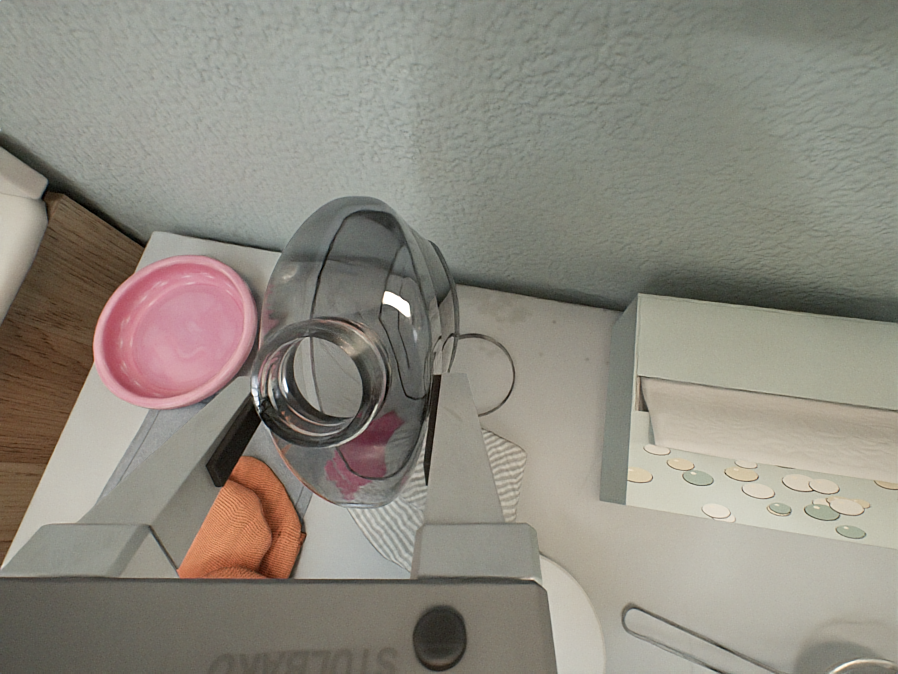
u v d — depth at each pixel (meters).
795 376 0.275
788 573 0.306
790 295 0.312
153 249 0.413
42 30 0.228
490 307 0.376
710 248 0.280
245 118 0.258
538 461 0.338
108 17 0.211
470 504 0.085
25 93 0.281
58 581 0.061
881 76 0.161
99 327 0.358
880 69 0.159
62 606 0.058
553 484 0.332
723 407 0.283
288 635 0.054
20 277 0.357
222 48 0.213
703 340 0.286
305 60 0.209
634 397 0.278
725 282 0.314
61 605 0.058
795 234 0.251
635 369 0.283
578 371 0.356
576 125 0.211
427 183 0.279
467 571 0.072
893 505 0.251
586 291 0.373
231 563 0.295
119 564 0.076
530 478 0.334
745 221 0.250
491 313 0.374
